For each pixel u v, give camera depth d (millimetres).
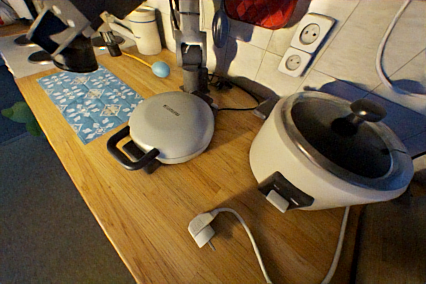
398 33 231
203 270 213
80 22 109
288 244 243
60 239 871
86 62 181
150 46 598
